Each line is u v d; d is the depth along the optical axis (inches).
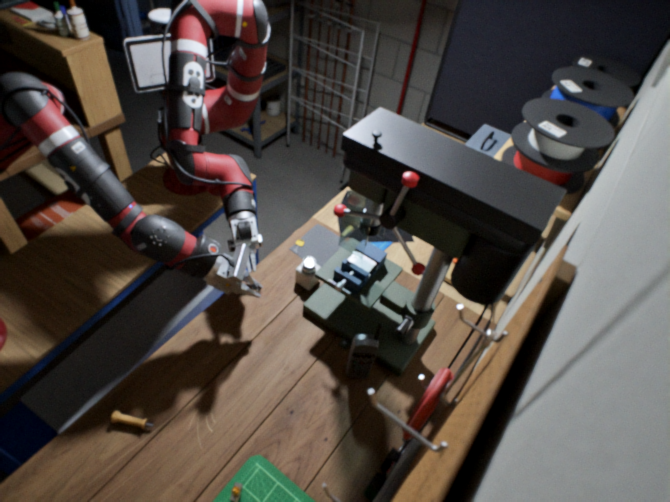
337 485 36.17
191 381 41.24
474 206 27.89
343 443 38.46
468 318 48.30
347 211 34.10
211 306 46.95
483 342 19.65
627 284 9.93
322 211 60.96
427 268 36.34
